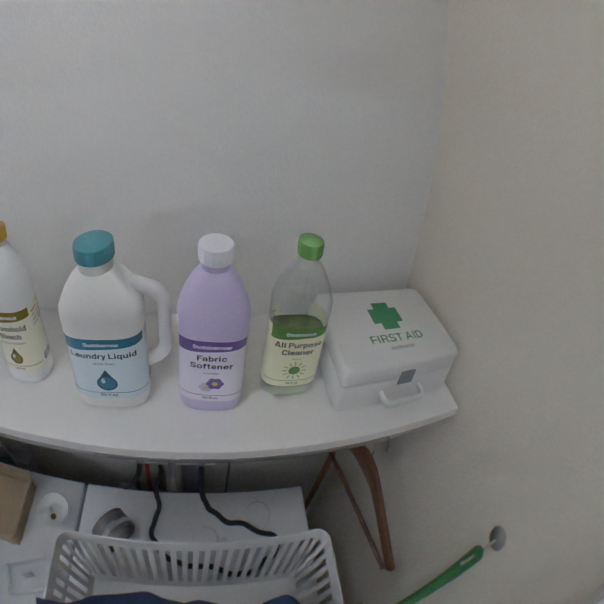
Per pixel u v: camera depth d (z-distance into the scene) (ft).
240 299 1.394
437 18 1.407
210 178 1.946
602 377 0.398
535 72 0.784
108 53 1.675
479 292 1.354
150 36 1.634
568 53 0.534
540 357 0.819
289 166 1.891
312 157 1.859
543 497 0.561
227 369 1.521
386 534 1.453
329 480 3.274
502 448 0.960
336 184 1.915
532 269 0.933
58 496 2.613
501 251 1.176
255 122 1.800
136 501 2.694
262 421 1.589
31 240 2.163
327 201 1.963
